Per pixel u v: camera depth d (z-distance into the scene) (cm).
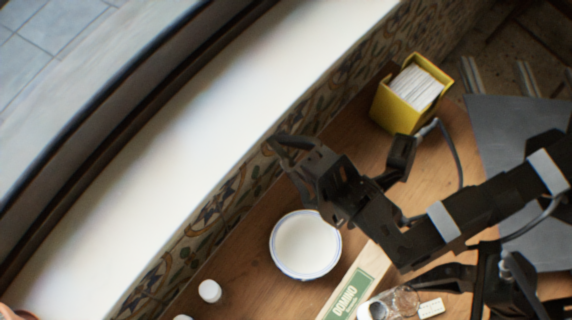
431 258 41.4
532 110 68.3
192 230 66.3
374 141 71.8
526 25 156.6
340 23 55.6
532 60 154.1
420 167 71.1
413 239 40.2
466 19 130.6
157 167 53.5
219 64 55.1
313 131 82.4
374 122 72.2
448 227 36.7
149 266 52.9
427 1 77.8
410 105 61.4
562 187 34.8
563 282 68.1
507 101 68.6
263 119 53.9
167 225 52.5
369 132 72.0
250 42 55.5
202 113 54.2
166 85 52.4
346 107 72.7
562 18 157.5
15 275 52.3
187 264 75.5
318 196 41.9
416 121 63.5
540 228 65.6
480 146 67.5
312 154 41.8
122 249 52.3
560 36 156.0
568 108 68.3
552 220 65.8
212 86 54.7
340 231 70.0
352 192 44.0
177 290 80.9
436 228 39.3
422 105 63.1
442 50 136.5
